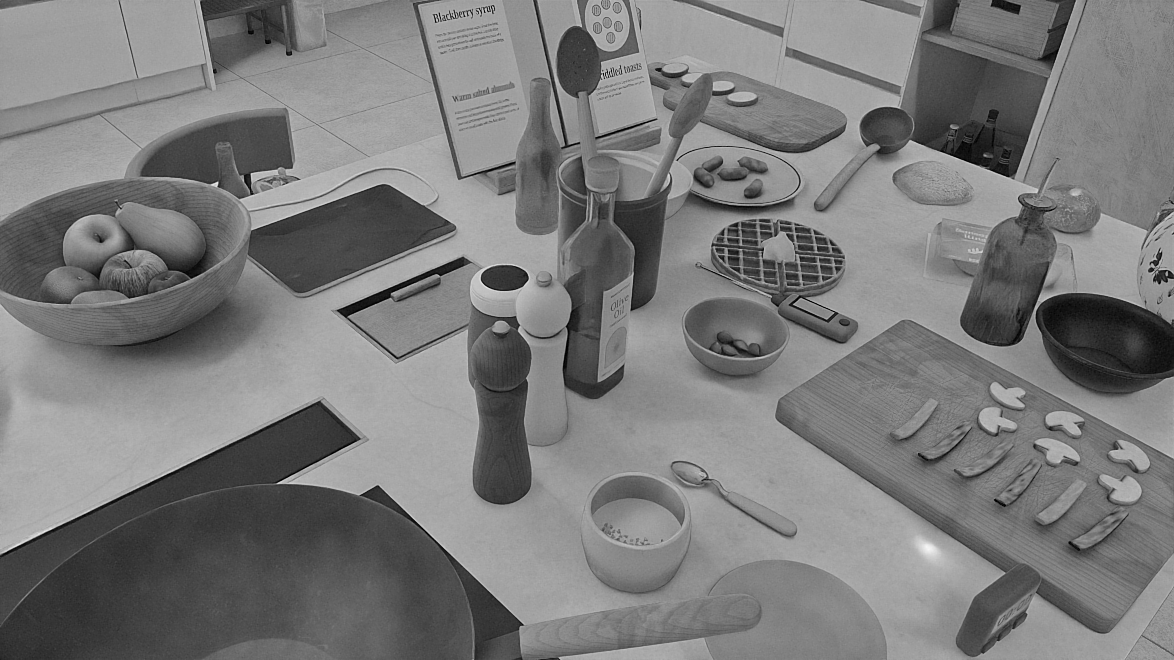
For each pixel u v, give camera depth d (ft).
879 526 2.915
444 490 2.955
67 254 3.530
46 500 2.849
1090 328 3.736
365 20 15.435
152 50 12.033
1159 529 2.859
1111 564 2.739
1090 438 3.182
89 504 2.844
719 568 2.754
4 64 10.940
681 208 4.501
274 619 2.482
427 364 3.459
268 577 2.521
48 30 11.099
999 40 9.477
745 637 2.541
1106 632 2.622
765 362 3.351
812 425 3.172
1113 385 3.387
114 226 3.588
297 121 12.192
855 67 10.499
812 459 3.143
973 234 4.207
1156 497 2.969
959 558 2.826
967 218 4.548
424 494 2.938
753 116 5.275
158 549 2.449
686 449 3.155
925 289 4.020
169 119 12.069
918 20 9.765
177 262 3.631
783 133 5.108
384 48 14.447
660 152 4.985
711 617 2.145
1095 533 2.809
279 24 14.216
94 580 2.344
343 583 2.507
